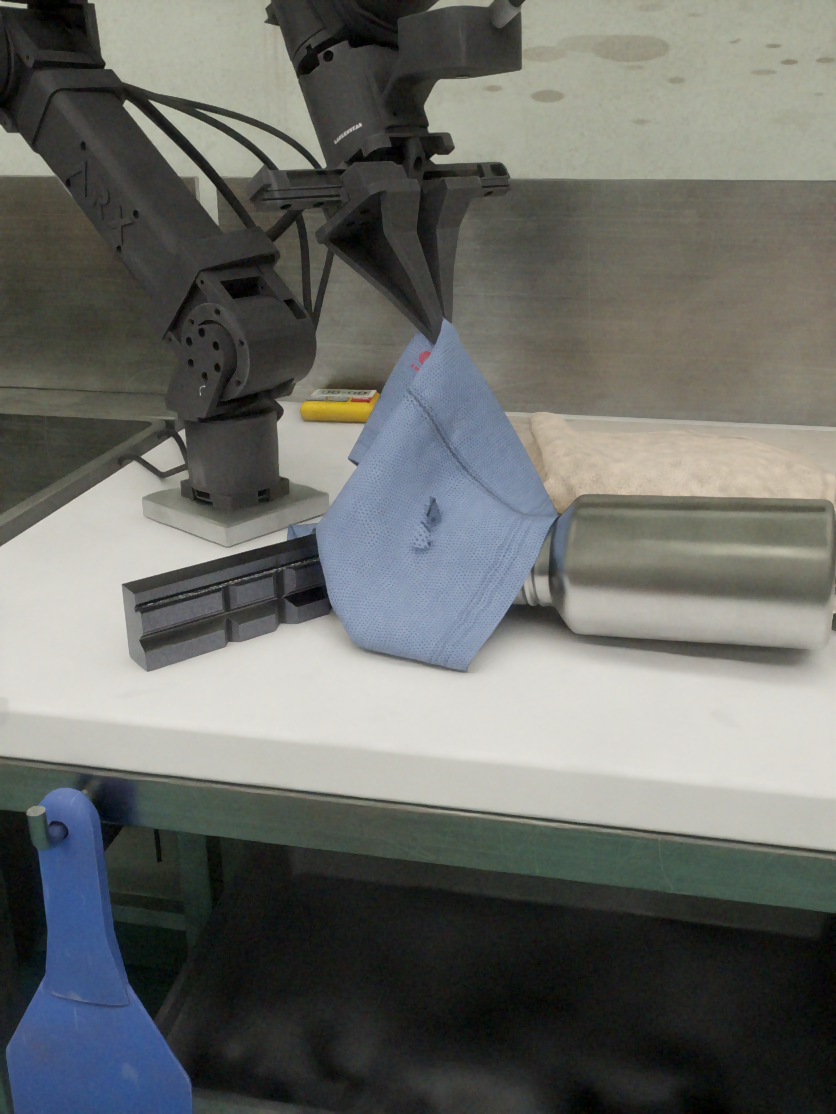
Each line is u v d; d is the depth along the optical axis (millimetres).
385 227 527
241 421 667
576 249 935
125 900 1248
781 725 461
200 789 473
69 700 481
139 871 1389
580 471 693
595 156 961
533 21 930
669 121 939
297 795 464
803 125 920
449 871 1032
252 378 637
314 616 563
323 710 472
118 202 659
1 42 665
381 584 525
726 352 943
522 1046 856
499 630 550
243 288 664
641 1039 865
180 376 654
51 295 1046
